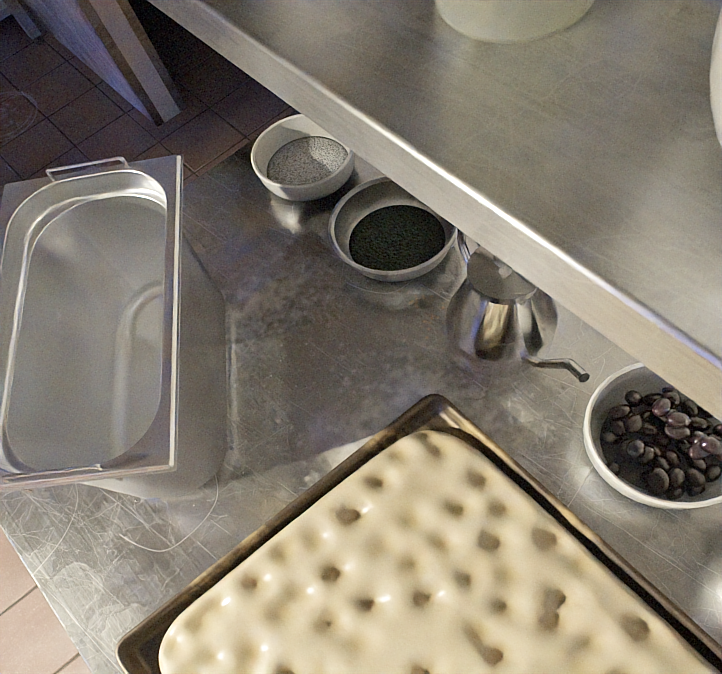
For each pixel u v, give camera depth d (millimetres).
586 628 547
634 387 630
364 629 573
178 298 540
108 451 689
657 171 215
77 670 1454
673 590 567
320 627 580
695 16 241
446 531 597
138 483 577
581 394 654
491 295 555
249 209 819
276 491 659
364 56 259
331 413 686
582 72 238
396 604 574
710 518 587
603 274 202
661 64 234
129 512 673
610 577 560
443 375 685
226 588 604
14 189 617
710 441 574
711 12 241
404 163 247
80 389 660
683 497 585
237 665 575
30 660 1479
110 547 660
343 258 704
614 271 202
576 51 243
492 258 566
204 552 644
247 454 681
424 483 619
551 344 668
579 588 559
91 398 677
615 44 241
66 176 614
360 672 557
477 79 244
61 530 676
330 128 278
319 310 741
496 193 221
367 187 746
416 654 557
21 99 2306
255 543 629
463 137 234
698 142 218
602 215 211
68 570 657
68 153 2156
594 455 570
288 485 660
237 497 662
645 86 231
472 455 621
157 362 742
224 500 663
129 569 648
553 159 224
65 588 649
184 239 628
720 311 191
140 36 1882
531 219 215
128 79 1954
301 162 816
